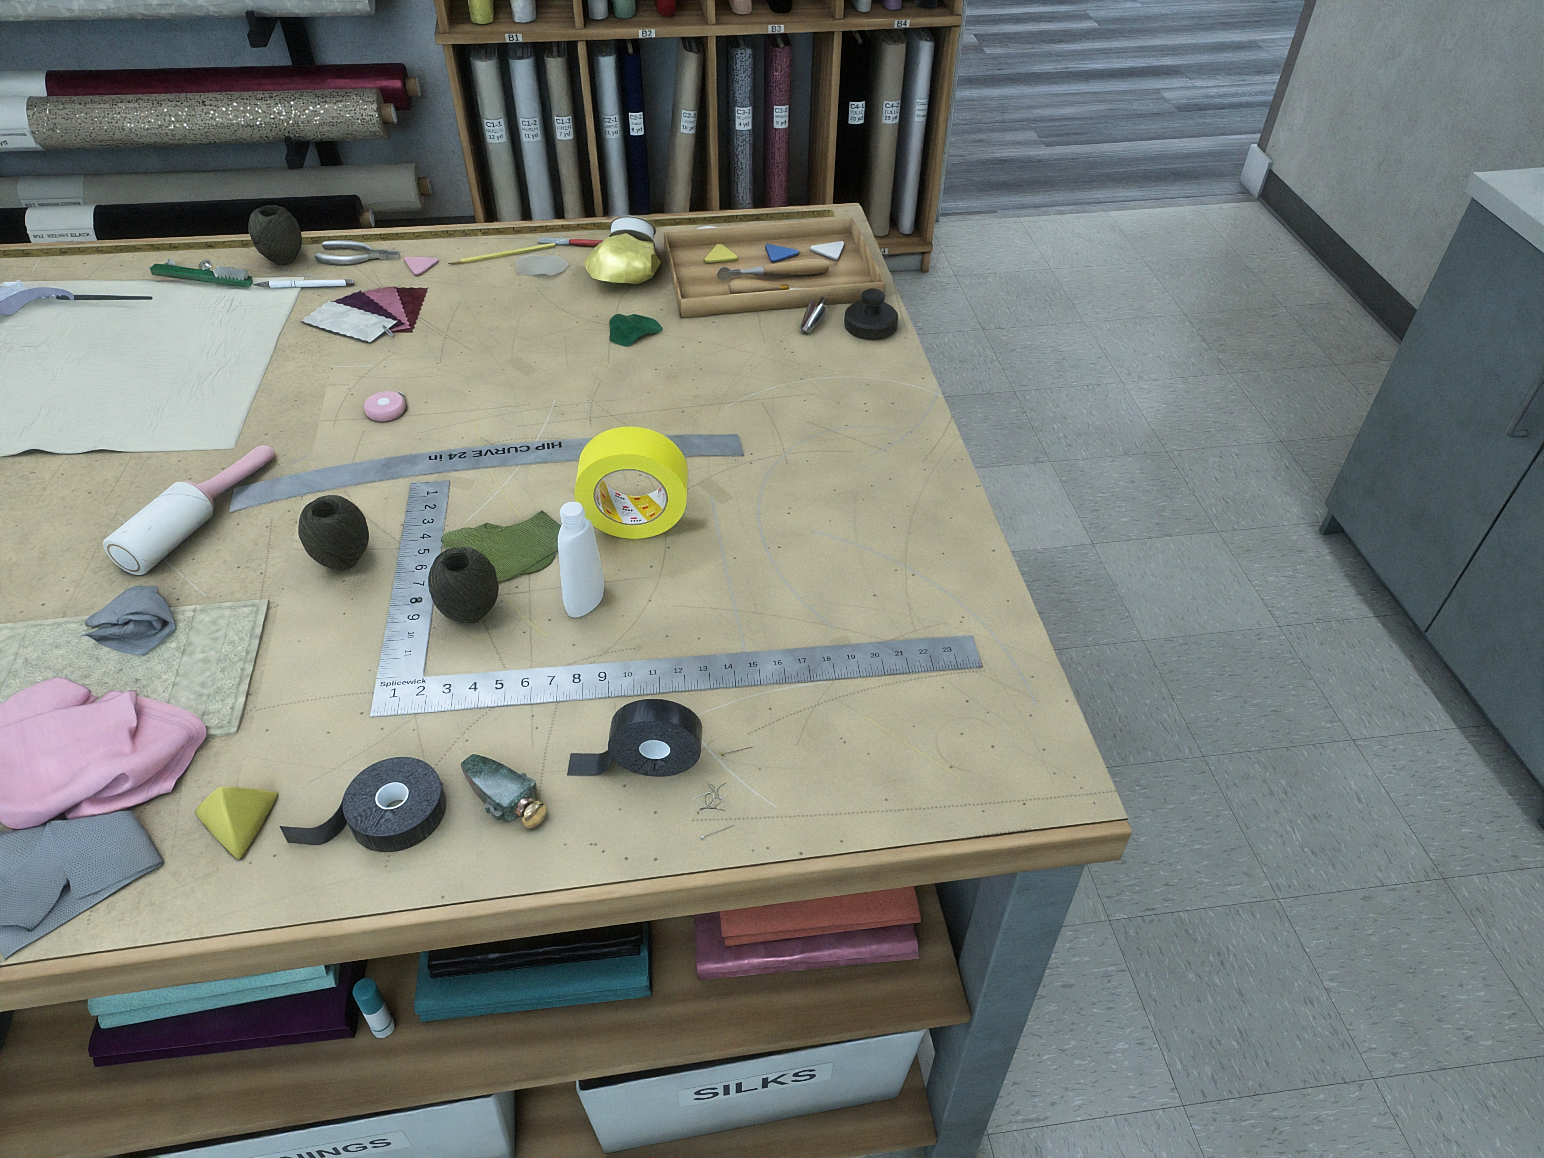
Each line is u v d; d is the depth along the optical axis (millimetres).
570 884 980
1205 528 2676
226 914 957
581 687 1134
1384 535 2418
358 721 1102
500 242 1773
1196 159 4086
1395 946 1931
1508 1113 1744
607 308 1643
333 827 1003
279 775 1056
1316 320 3332
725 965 1330
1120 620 2459
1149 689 2321
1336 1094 1756
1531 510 2027
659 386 1508
